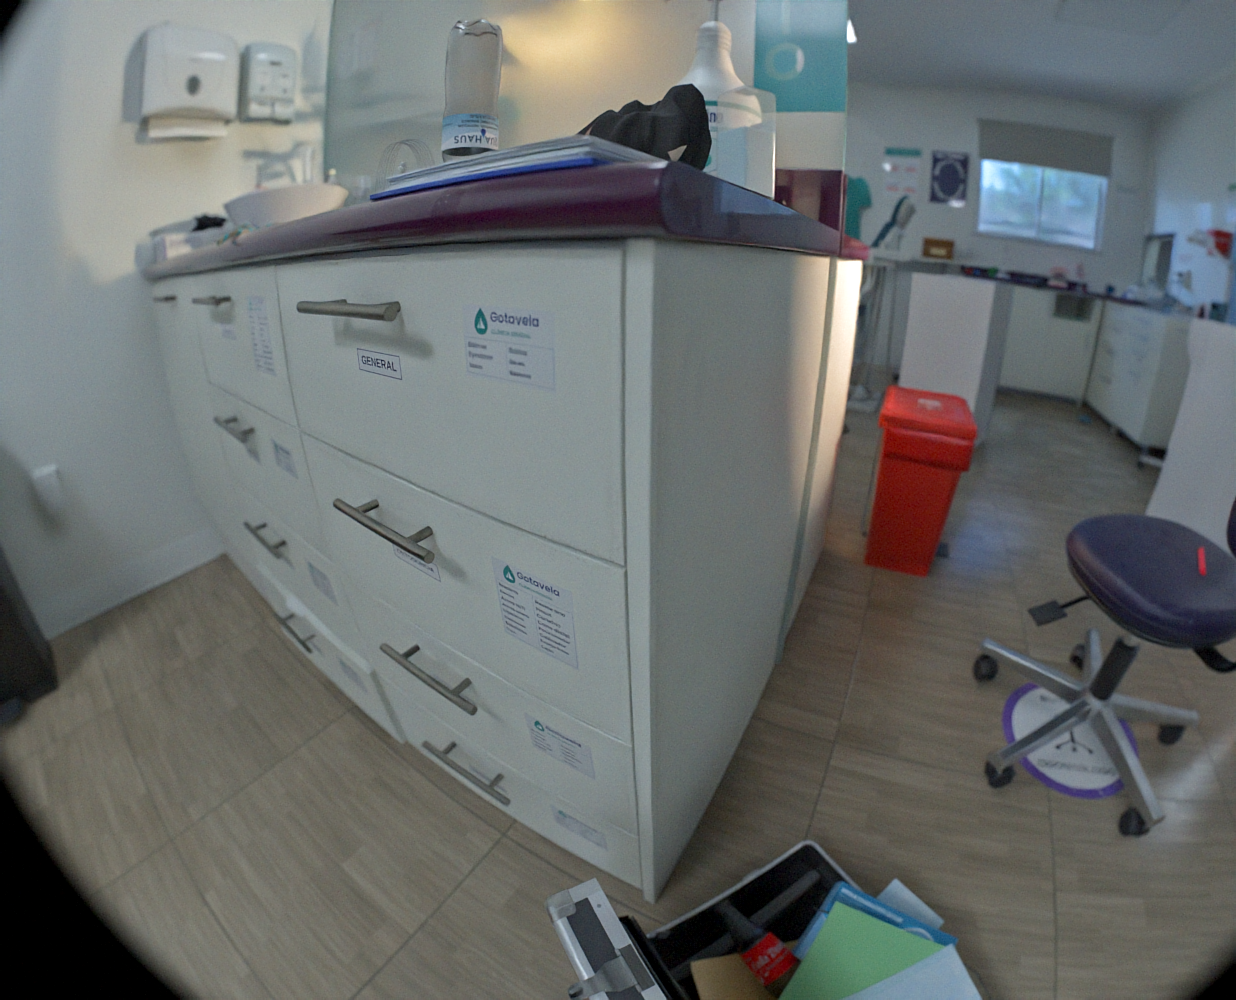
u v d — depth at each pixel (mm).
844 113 693
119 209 769
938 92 3387
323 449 501
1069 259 3319
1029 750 667
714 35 614
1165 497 1135
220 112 890
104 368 811
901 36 2598
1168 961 276
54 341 672
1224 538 973
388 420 412
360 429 443
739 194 315
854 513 1723
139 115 722
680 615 391
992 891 493
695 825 651
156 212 867
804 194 735
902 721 866
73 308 708
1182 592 517
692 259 301
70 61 514
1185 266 2355
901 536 1337
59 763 394
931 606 1219
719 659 546
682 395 322
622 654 358
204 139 933
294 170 1226
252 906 371
